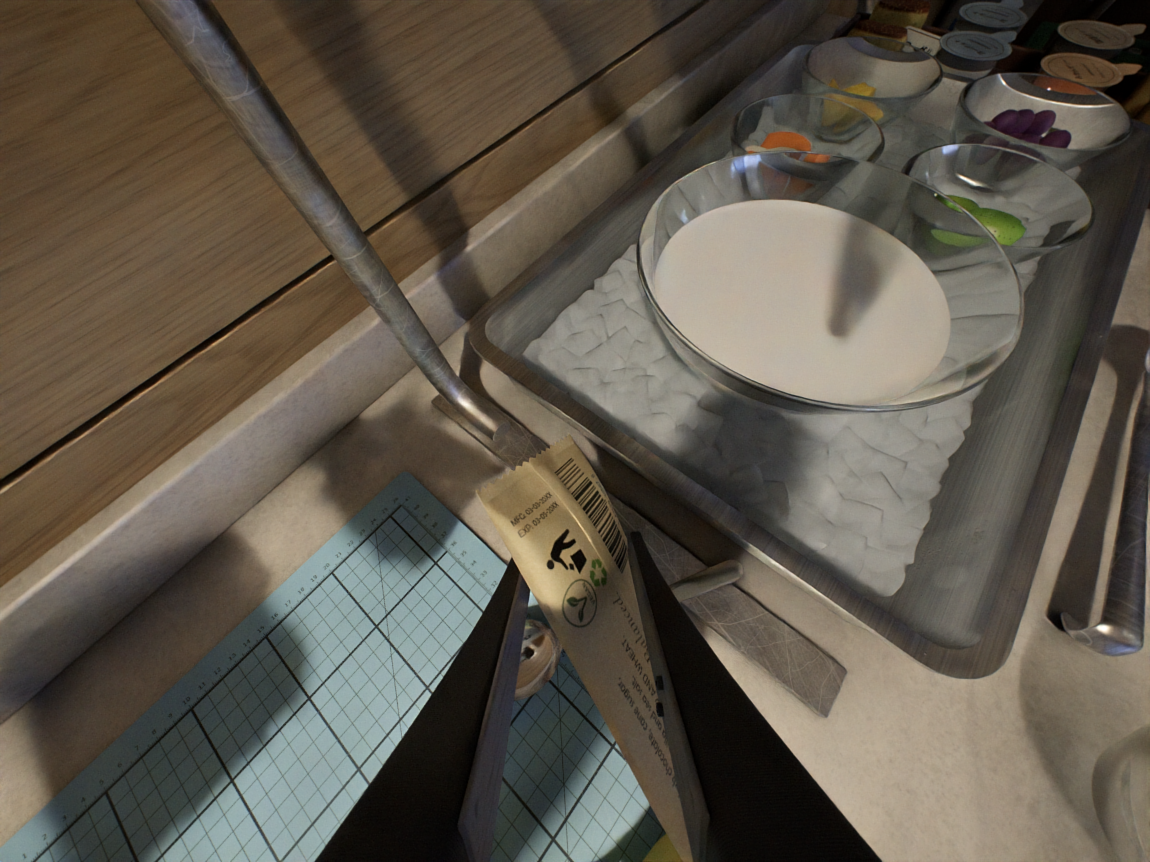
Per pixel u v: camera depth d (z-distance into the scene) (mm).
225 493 246
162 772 204
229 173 174
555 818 189
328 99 187
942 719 202
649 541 242
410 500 264
